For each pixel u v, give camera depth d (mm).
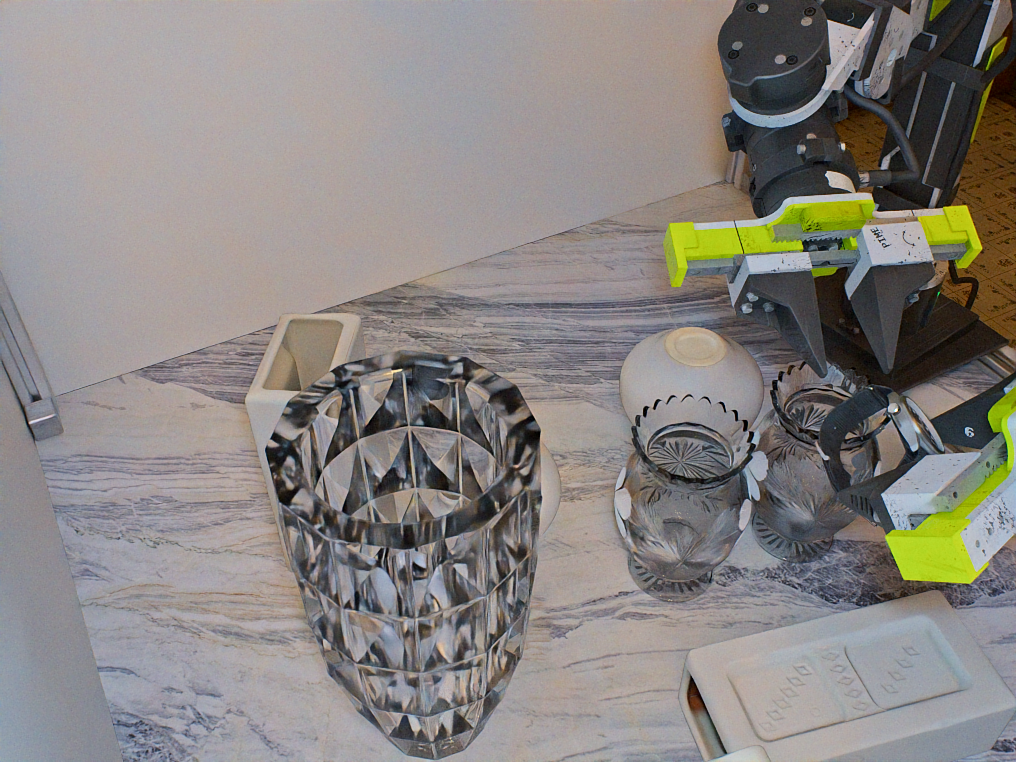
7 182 885
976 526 407
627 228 1263
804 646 739
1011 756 745
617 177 1246
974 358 1040
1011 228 2581
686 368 883
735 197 1315
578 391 1041
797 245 596
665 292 1165
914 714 697
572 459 970
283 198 1032
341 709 776
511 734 760
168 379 1059
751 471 833
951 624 751
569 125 1159
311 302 1130
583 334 1110
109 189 935
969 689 711
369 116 1023
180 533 906
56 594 724
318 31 942
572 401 1030
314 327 806
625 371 926
